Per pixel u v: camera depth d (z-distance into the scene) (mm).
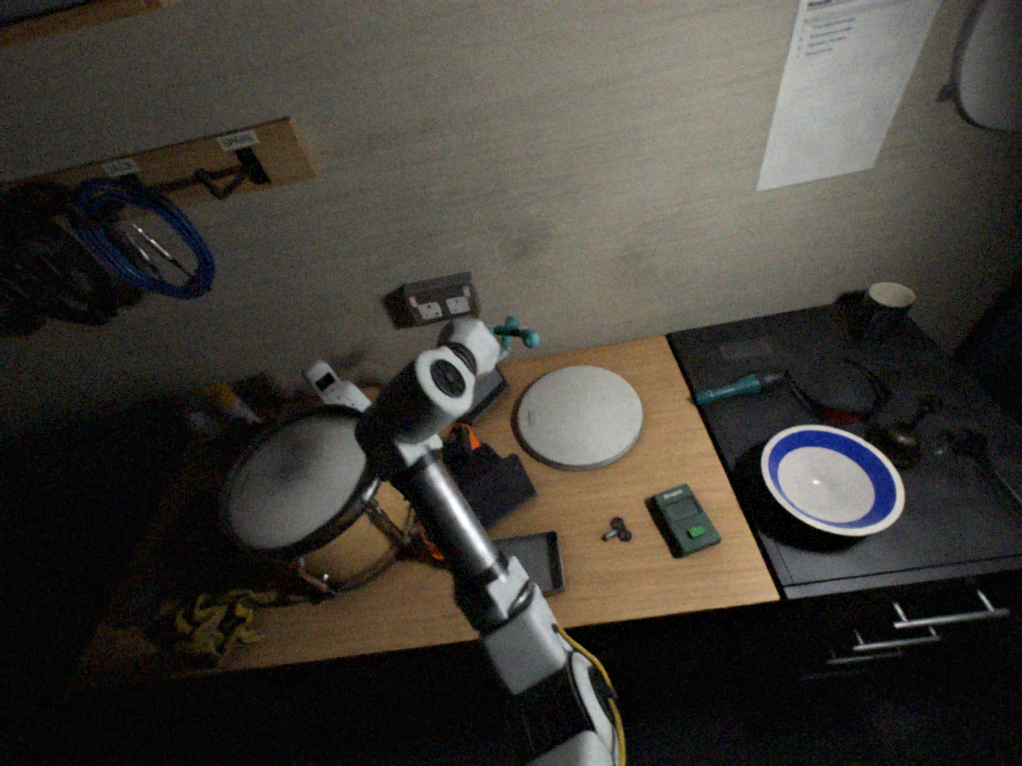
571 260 930
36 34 527
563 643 480
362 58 650
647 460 869
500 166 778
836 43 680
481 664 1310
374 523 753
